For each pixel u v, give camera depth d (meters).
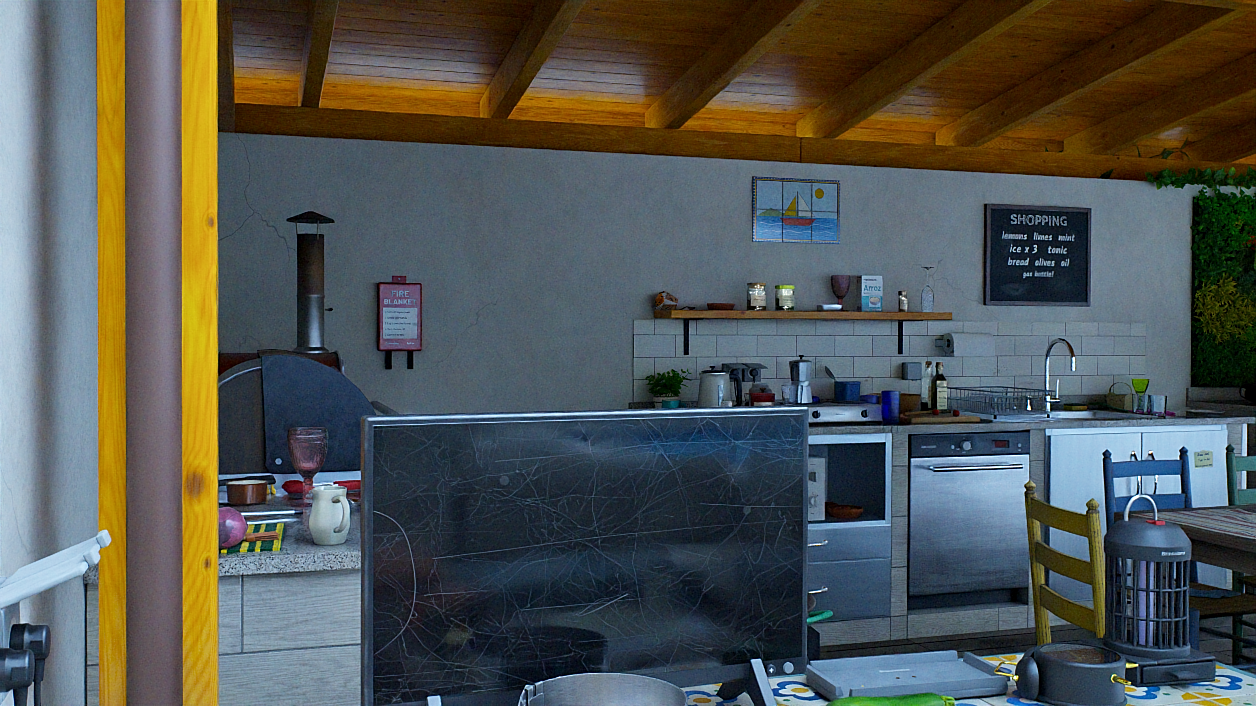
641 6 4.456
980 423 4.998
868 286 5.442
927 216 5.676
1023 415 5.419
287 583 2.058
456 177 4.964
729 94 5.484
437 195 4.941
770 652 1.446
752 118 5.852
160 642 1.406
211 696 1.511
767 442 1.440
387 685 1.269
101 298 1.465
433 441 1.284
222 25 3.045
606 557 1.362
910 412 5.109
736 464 1.424
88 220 2.016
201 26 1.493
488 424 1.307
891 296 5.621
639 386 5.224
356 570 2.094
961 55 4.657
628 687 1.320
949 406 5.706
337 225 4.816
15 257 1.371
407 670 1.277
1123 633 1.606
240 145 4.694
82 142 1.942
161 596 1.406
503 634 1.317
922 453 4.915
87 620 1.959
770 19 4.326
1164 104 5.729
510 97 4.921
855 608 4.819
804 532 1.462
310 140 4.777
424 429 1.280
